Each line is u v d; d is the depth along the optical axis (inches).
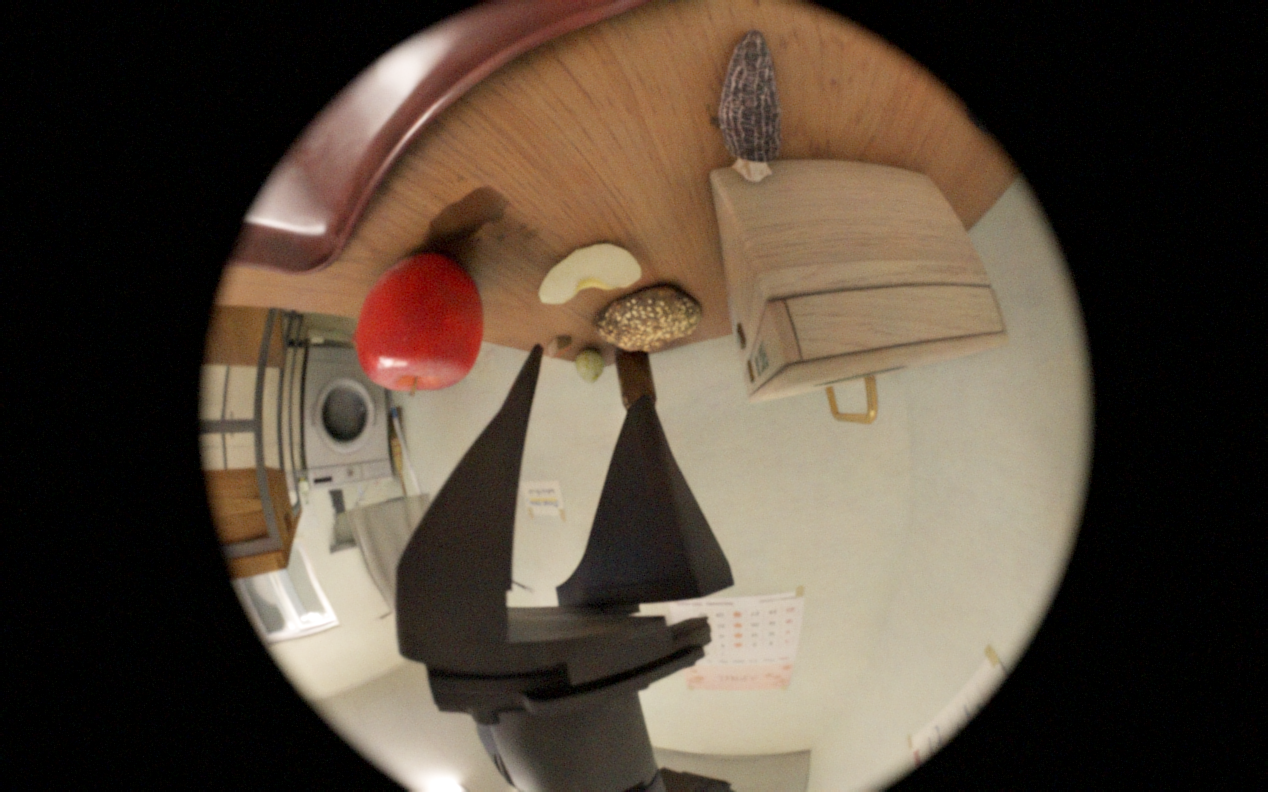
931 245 2.15
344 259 2.32
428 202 2.61
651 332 9.50
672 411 18.99
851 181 2.63
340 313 3.67
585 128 2.36
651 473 3.52
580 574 4.10
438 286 3.58
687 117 2.31
